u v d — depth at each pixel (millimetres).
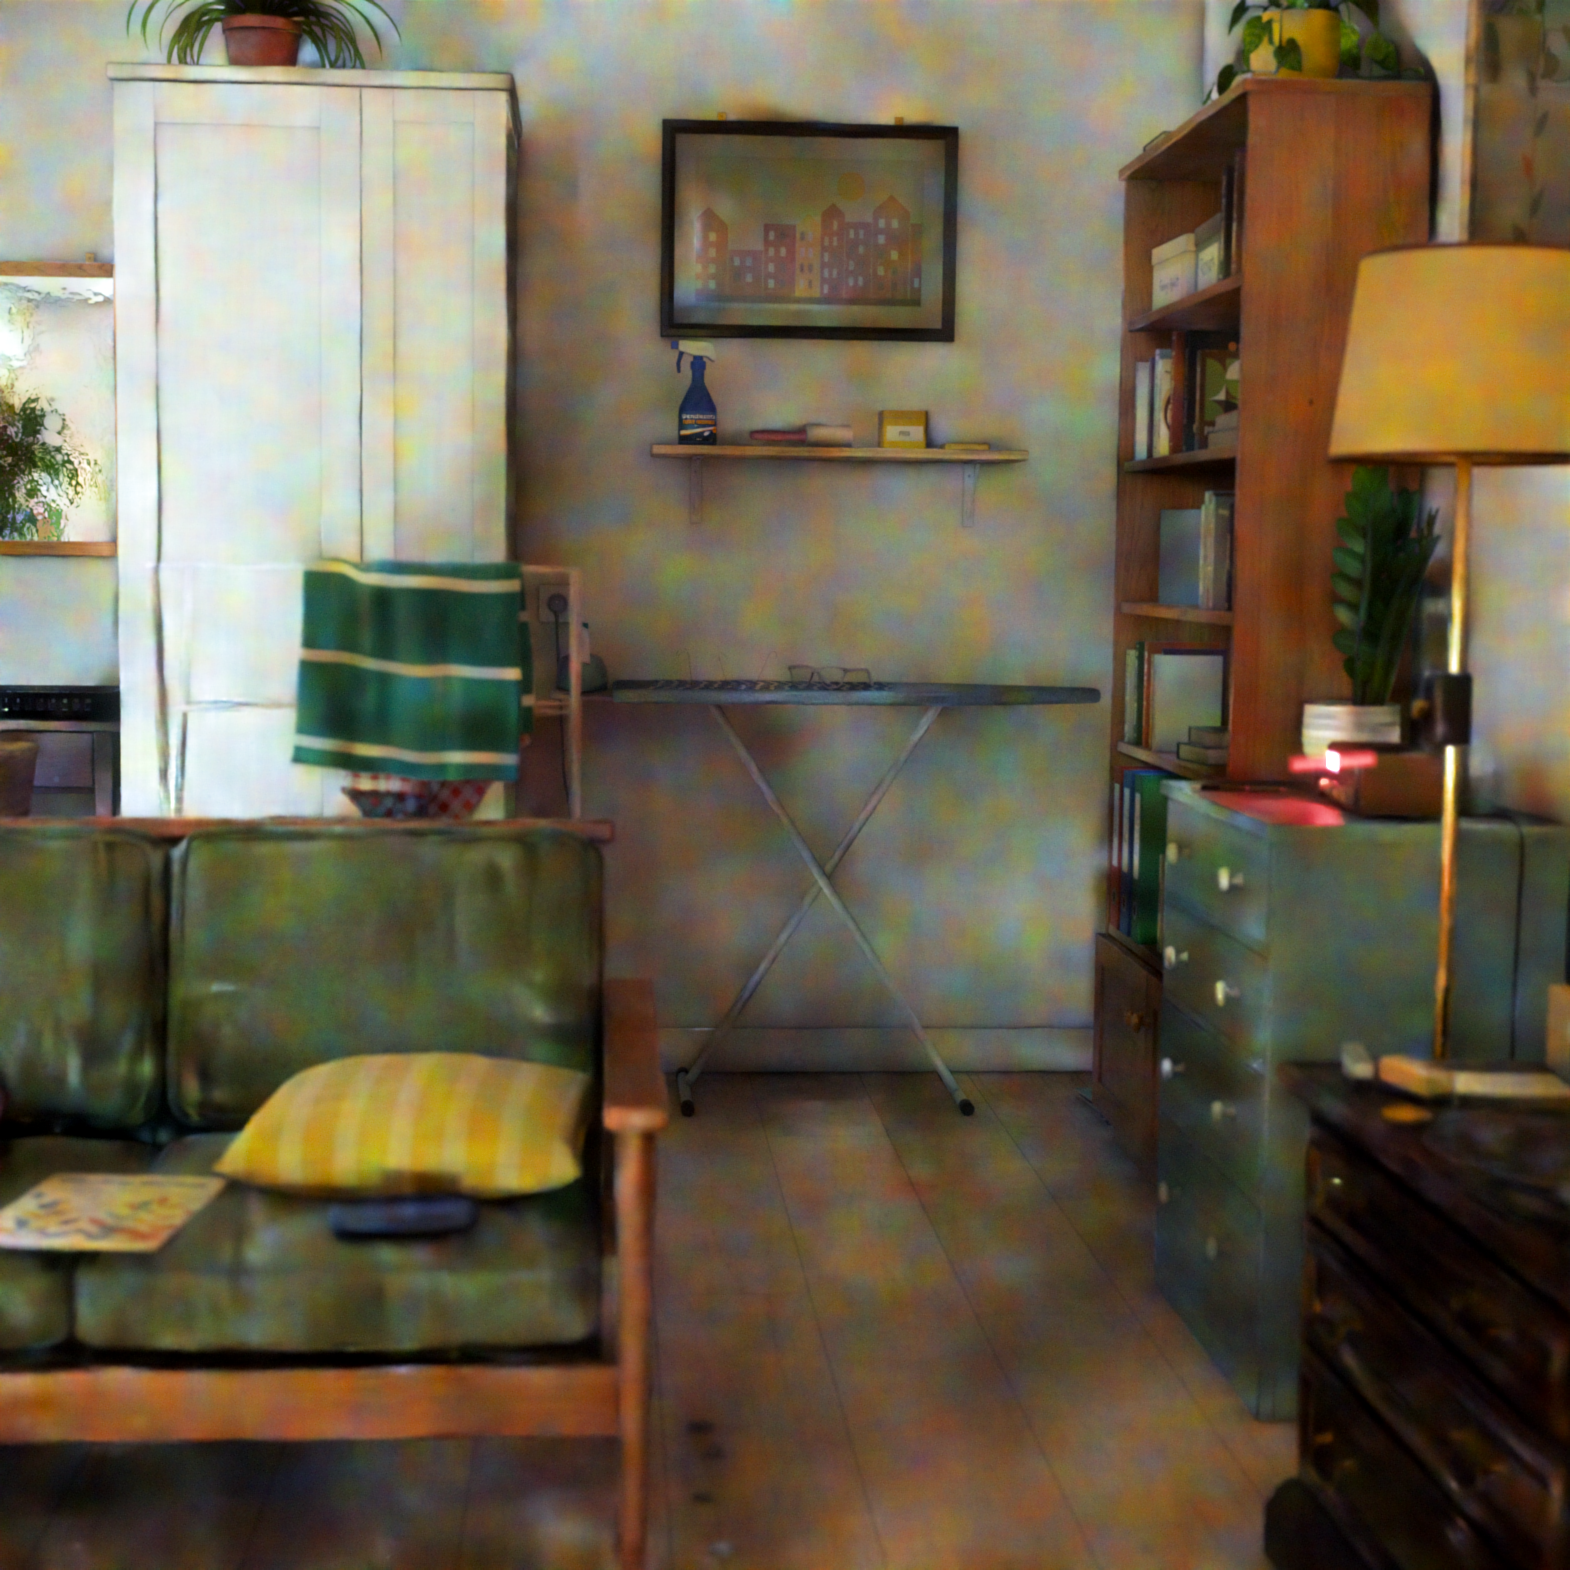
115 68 4590
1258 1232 3285
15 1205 2690
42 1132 3207
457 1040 3084
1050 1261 4021
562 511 5311
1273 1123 3250
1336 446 2984
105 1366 2605
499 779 3395
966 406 5353
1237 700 3870
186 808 4742
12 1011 3052
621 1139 2605
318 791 4757
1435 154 3836
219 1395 2598
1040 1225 4236
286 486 4699
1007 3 5279
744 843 5408
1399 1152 2386
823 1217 4269
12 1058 3044
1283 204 3802
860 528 5361
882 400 5339
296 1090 2798
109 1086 3061
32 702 4972
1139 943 4537
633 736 5368
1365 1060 2658
